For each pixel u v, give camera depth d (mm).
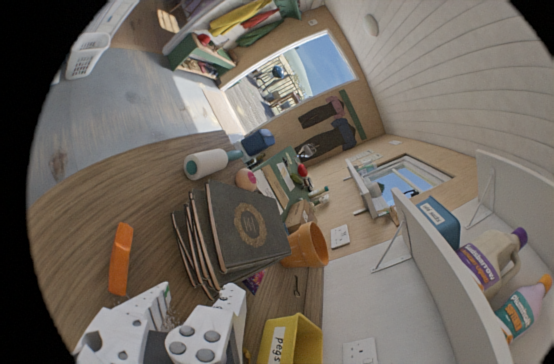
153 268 170
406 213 410
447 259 216
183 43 1073
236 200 262
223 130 478
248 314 301
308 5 1435
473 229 413
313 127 2419
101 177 118
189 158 281
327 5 1437
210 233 206
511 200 280
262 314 337
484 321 99
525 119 230
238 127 2446
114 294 94
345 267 614
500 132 424
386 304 403
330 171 1868
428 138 1218
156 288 73
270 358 237
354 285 521
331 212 1050
